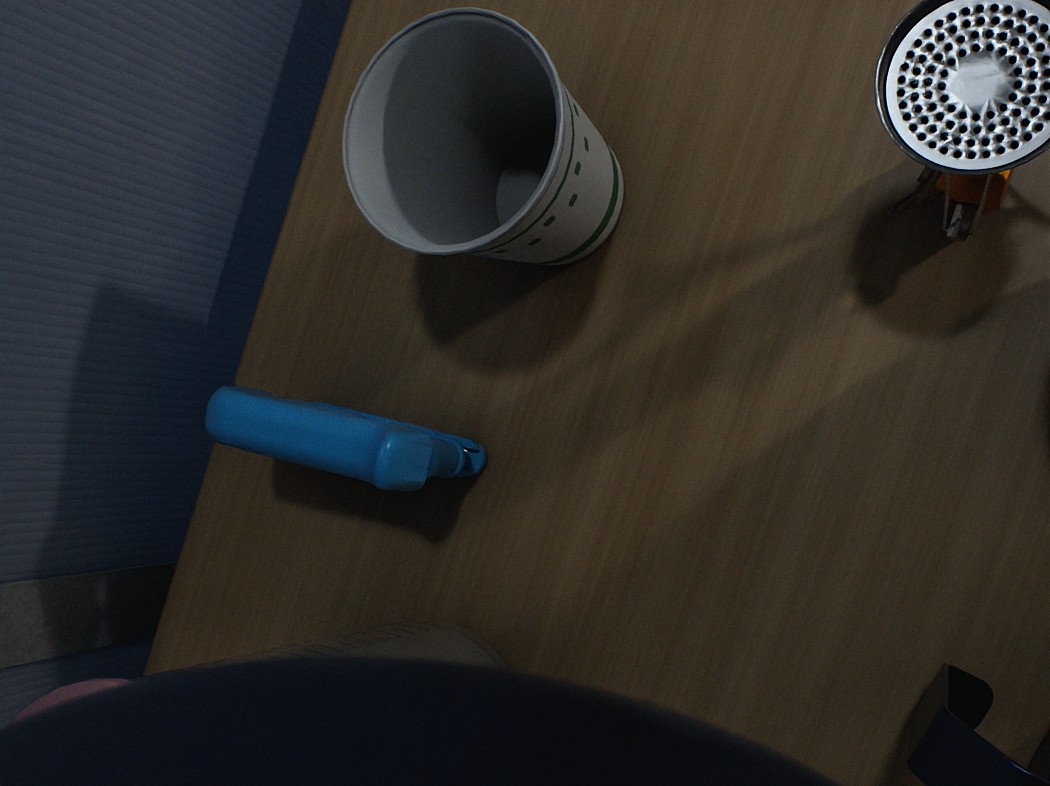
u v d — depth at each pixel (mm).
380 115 350
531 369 411
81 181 411
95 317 437
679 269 390
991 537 344
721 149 386
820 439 367
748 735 371
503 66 358
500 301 418
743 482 376
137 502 491
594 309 402
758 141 381
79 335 432
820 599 364
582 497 400
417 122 366
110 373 453
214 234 483
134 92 420
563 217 347
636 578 390
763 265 378
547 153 409
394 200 354
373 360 439
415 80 353
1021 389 343
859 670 357
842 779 358
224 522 464
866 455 361
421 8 440
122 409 466
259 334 463
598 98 407
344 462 364
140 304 456
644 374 393
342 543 440
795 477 369
